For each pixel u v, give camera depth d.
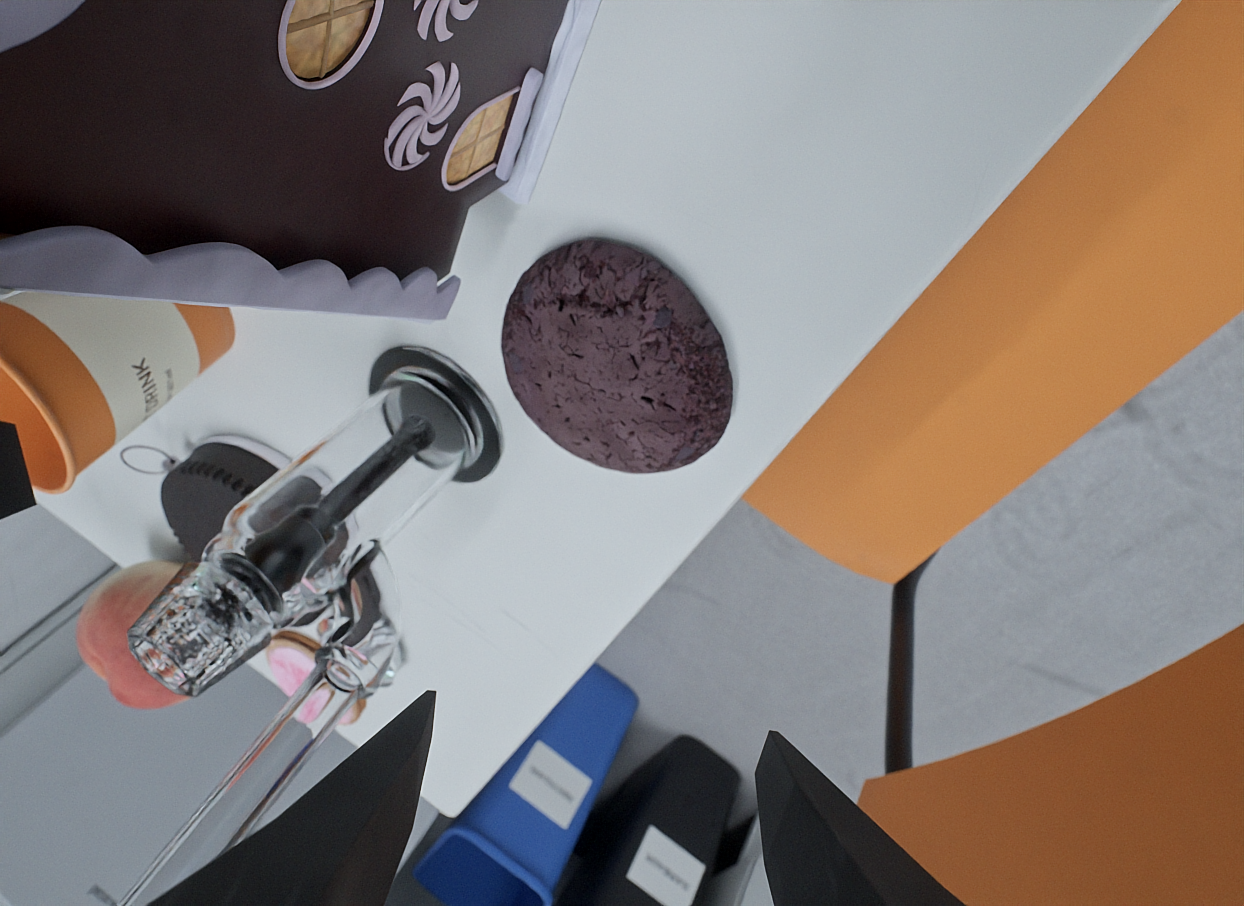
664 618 1.546
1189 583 1.050
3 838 1.114
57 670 1.287
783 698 1.520
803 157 0.217
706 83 0.218
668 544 0.320
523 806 1.476
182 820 1.202
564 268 0.251
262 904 0.085
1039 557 1.125
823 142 0.213
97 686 1.259
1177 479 0.985
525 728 0.446
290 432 0.391
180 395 0.416
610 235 0.256
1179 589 1.060
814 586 1.336
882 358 0.581
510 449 0.330
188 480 0.403
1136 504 1.024
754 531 1.329
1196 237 0.454
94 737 1.220
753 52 0.208
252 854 0.092
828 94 0.206
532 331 0.259
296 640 0.499
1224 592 1.036
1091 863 0.386
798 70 0.206
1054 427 0.546
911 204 0.212
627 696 1.698
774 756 0.137
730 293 0.249
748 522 1.324
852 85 0.203
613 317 0.245
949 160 0.202
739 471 0.284
